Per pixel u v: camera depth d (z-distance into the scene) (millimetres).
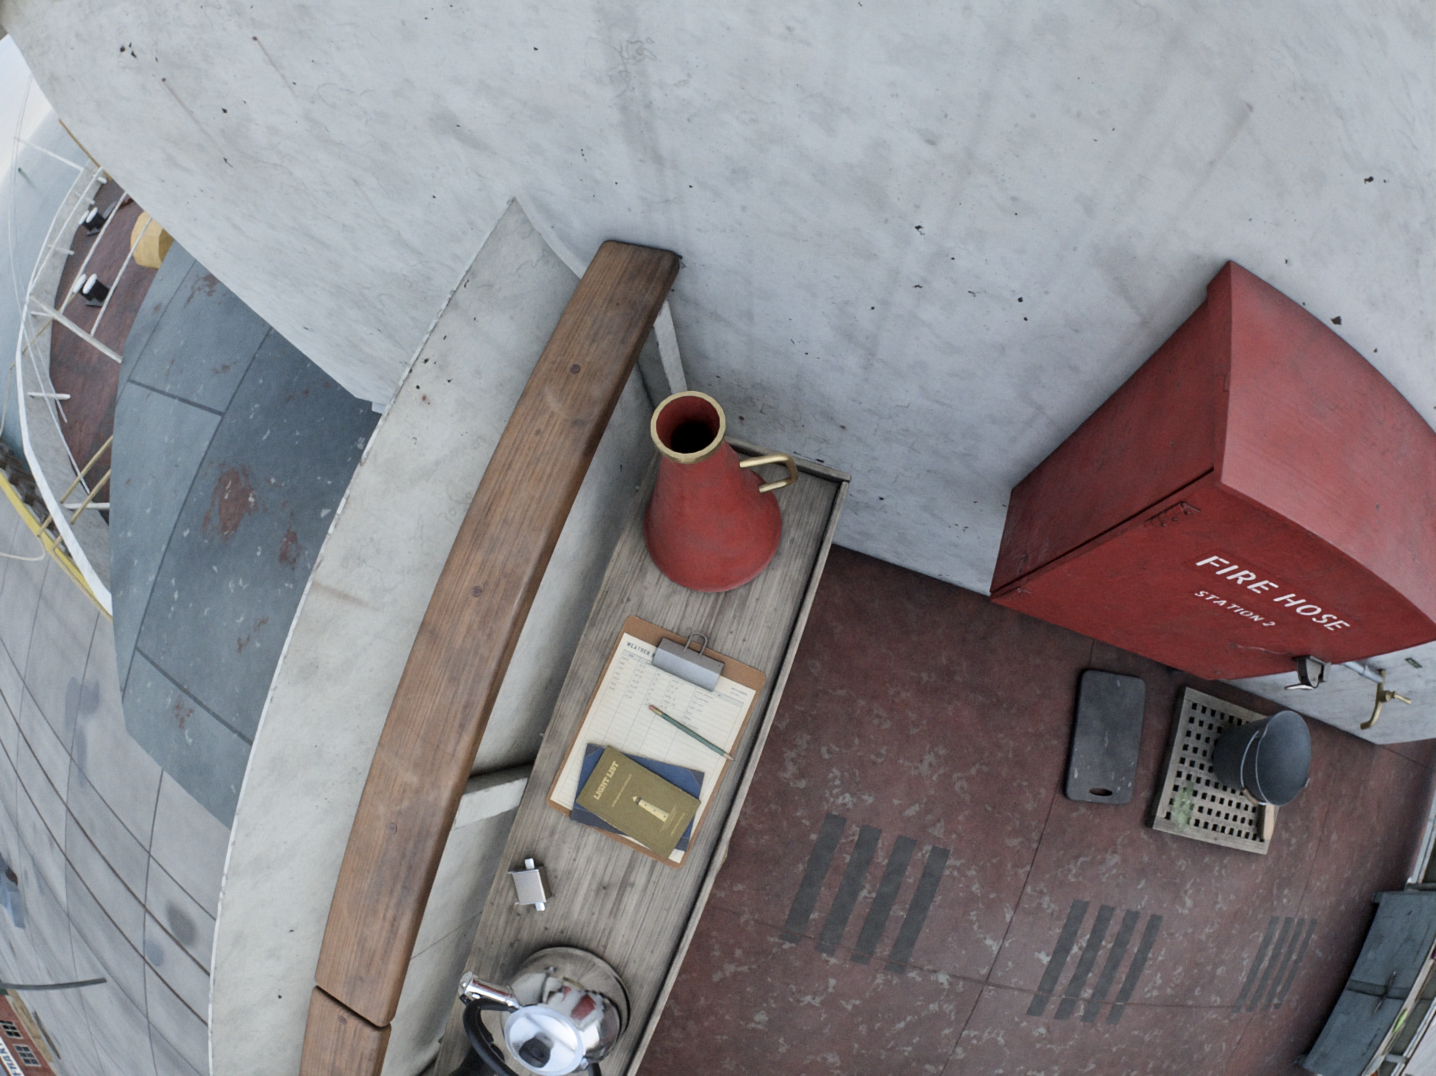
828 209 607
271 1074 572
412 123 629
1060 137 400
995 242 555
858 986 1486
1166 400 536
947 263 615
